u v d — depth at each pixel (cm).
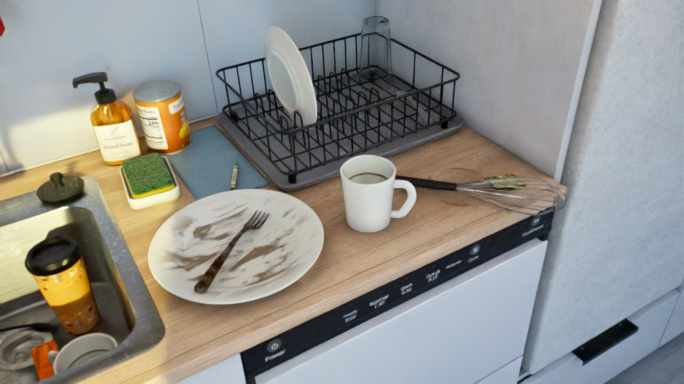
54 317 102.1
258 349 79.9
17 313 103.2
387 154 107.3
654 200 120.2
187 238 90.2
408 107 123.8
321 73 133.6
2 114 103.1
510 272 105.9
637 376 176.9
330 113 122.8
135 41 108.5
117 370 71.7
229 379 79.9
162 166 102.3
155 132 108.5
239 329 76.2
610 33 86.5
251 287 80.3
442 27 114.2
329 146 112.0
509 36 99.8
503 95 105.7
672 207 126.4
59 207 99.2
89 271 106.8
